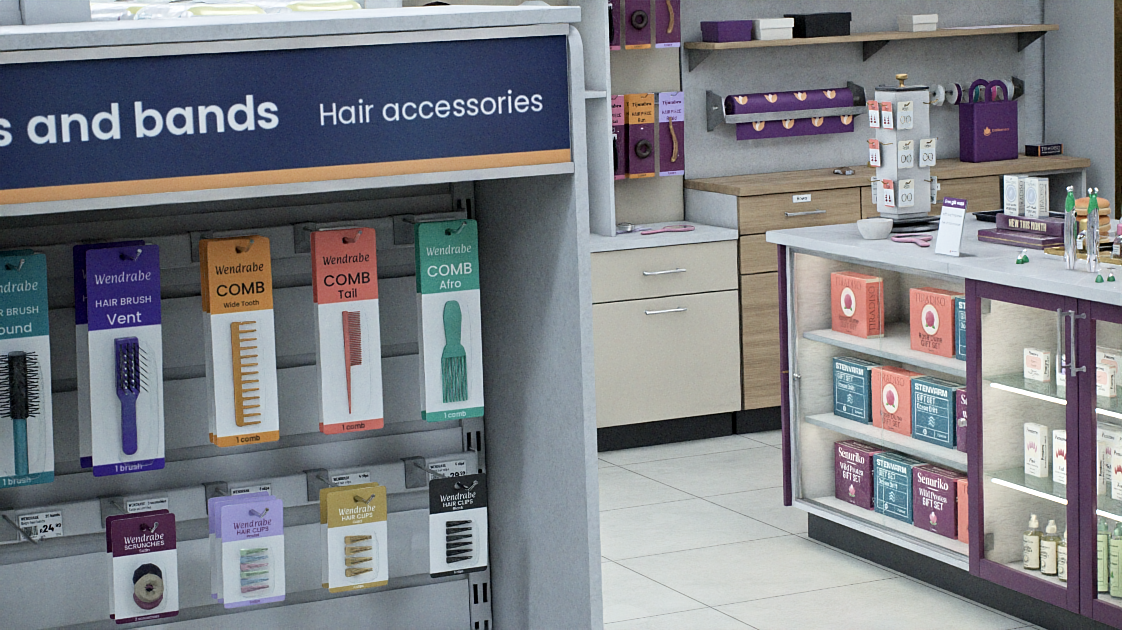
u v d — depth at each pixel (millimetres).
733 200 8844
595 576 2964
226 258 2867
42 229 2946
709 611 6622
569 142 2888
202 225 3026
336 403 2948
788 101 9172
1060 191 9565
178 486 3053
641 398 8741
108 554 2886
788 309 7286
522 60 2851
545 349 3016
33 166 2633
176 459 3056
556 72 2870
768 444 8801
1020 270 6192
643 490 8130
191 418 3049
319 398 2955
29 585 2990
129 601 2881
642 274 8684
